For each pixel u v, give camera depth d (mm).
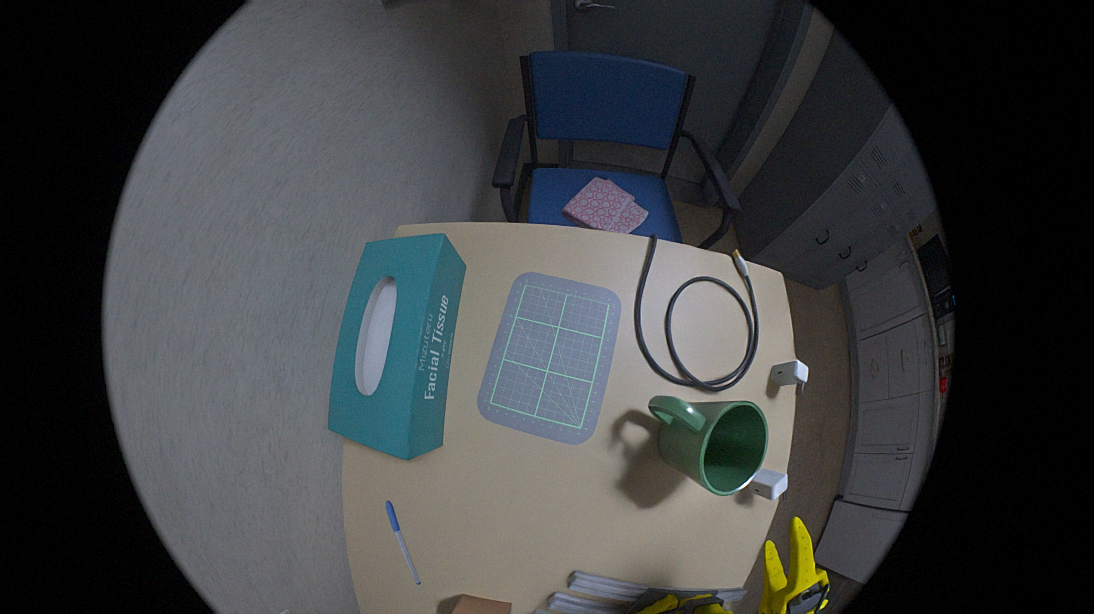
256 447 128
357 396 195
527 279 289
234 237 103
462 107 459
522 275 291
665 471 212
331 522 210
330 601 120
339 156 206
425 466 241
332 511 220
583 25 468
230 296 110
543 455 234
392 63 201
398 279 225
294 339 200
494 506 222
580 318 269
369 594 172
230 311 112
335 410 194
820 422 668
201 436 59
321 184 196
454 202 558
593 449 231
